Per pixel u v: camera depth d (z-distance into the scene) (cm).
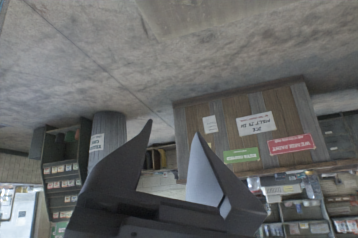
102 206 8.1
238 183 11.5
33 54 151.6
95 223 7.4
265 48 168.4
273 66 194.1
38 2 113.8
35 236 442.3
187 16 37.9
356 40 167.9
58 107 235.1
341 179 332.6
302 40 162.6
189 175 15.4
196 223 8.2
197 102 237.7
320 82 231.8
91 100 226.6
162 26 39.6
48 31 133.1
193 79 204.5
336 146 318.0
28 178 397.9
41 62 160.7
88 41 144.6
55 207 257.1
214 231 8.3
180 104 243.5
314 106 300.7
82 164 249.7
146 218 8.8
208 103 234.5
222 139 217.7
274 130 204.6
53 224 473.4
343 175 333.3
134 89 212.8
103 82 195.4
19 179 381.4
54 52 151.7
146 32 141.8
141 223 7.2
